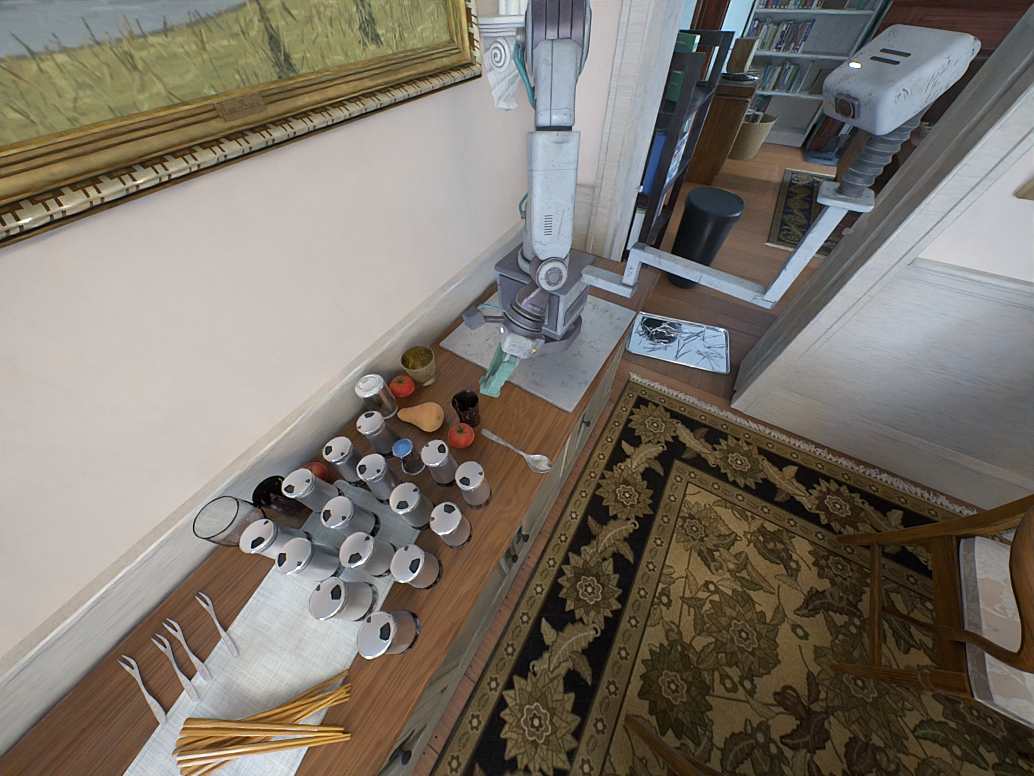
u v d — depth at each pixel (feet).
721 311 6.975
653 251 2.061
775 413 5.080
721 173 11.438
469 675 3.496
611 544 4.222
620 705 3.300
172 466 1.679
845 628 3.620
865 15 10.543
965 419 3.793
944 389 3.694
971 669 2.363
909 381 3.828
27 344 1.131
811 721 3.184
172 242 1.345
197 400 1.658
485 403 2.626
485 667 3.515
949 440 4.052
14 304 1.075
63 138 0.983
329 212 1.845
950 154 2.733
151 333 1.403
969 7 8.818
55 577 1.448
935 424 4.008
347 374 2.343
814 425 4.861
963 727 3.119
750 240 8.686
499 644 3.632
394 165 2.073
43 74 0.933
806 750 3.066
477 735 3.198
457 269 3.063
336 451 1.951
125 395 1.411
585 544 4.231
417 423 2.366
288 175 1.602
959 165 2.529
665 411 5.441
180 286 1.423
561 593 3.908
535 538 4.320
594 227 4.504
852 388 4.241
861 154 1.244
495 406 2.606
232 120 1.288
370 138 1.873
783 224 9.112
